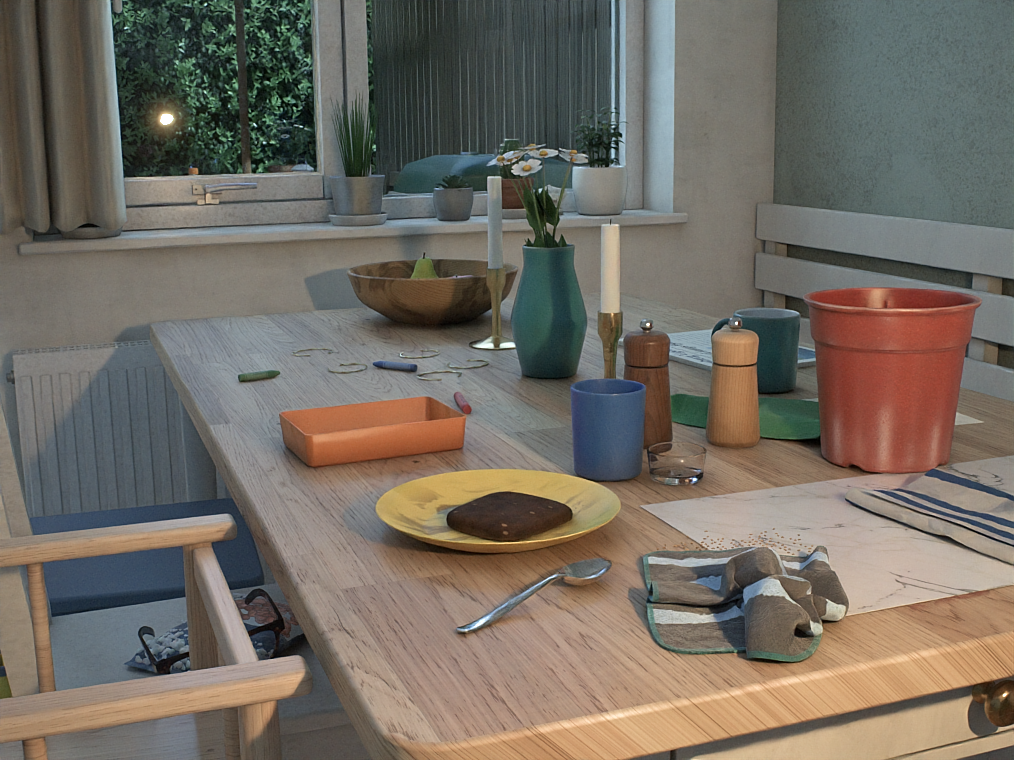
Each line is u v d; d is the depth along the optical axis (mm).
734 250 2723
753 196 2715
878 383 1123
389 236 2426
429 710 698
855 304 1245
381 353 1794
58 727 743
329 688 1360
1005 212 2064
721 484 1125
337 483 1146
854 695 749
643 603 850
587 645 783
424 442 1239
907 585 870
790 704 733
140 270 2296
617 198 2601
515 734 672
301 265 2399
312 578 906
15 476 1492
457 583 892
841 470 1163
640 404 1129
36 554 1042
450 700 710
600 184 2579
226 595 978
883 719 842
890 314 1096
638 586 881
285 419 1252
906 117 2284
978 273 2056
